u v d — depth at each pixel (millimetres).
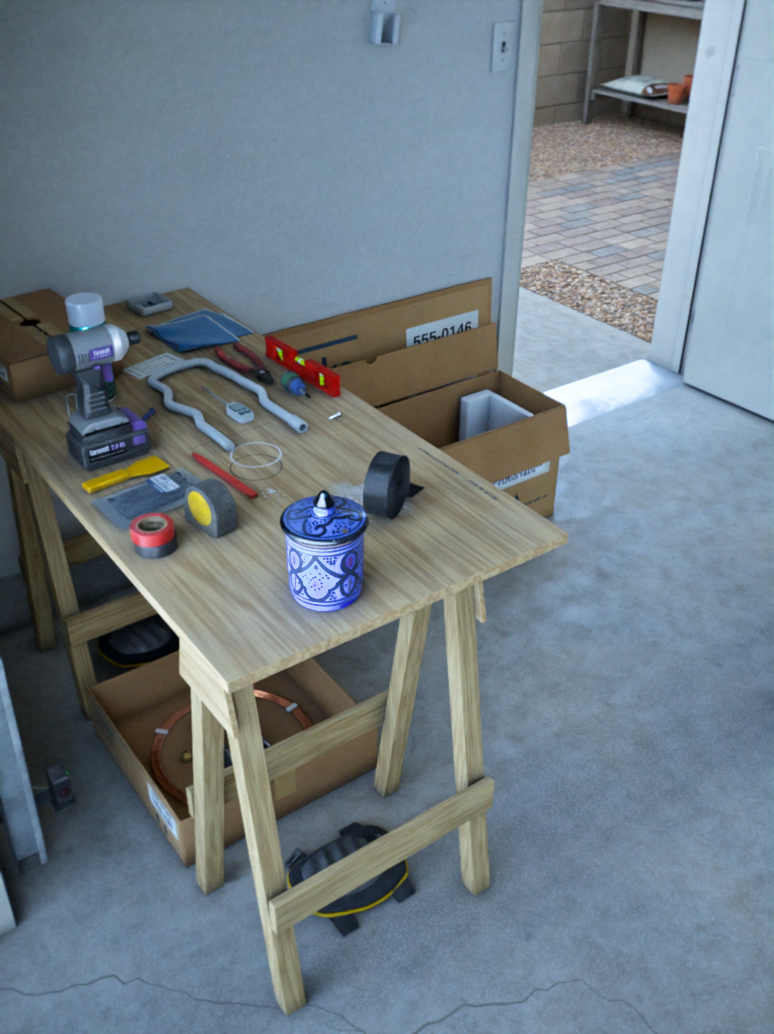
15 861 1887
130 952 1786
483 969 1767
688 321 3685
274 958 1643
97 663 2419
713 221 3413
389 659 2444
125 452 1656
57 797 1890
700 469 3224
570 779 2134
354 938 1815
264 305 2538
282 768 1859
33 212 2107
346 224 2575
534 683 2380
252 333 2107
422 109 2556
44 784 2104
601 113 7575
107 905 1865
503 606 2623
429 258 2783
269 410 1806
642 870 1944
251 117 2297
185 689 2330
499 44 2599
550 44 7016
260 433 1745
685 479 3171
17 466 1997
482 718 2281
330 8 2292
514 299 3026
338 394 1866
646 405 3596
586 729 2257
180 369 1946
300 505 1328
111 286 2279
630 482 3151
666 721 2281
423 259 2773
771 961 1787
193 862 1939
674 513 3005
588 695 2348
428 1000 1718
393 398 2795
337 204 2533
